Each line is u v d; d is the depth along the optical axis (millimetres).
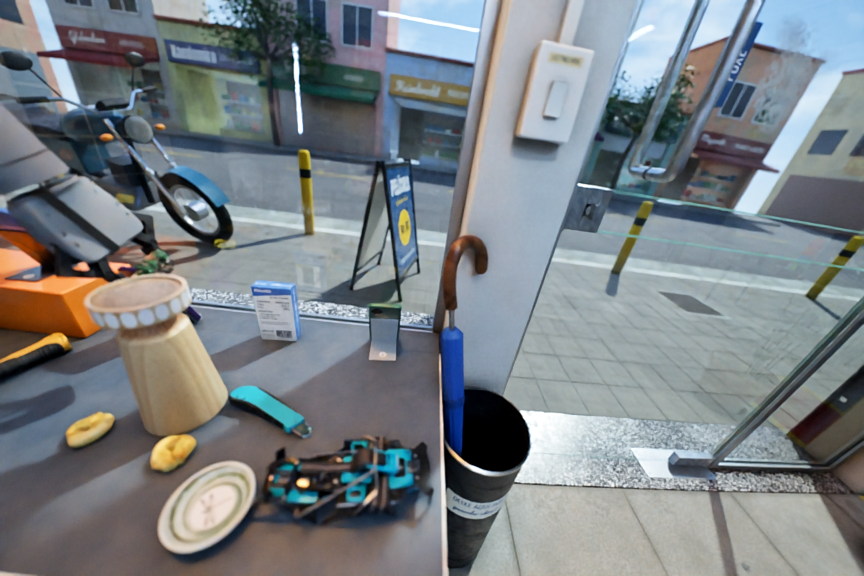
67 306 499
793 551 843
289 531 326
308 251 2397
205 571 284
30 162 314
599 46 390
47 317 508
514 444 649
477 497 539
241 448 402
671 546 821
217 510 326
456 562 693
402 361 614
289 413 446
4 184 306
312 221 2712
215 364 530
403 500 375
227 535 314
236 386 494
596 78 408
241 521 327
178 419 395
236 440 411
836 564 821
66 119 1653
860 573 804
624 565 766
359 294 1882
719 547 833
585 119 433
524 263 548
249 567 293
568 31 373
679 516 901
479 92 484
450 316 492
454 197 568
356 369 573
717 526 887
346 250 2537
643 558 786
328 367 567
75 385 444
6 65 1261
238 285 1766
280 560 302
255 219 2946
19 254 575
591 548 794
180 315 391
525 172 469
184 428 404
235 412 450
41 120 1807
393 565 314
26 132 315
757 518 923
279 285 567
